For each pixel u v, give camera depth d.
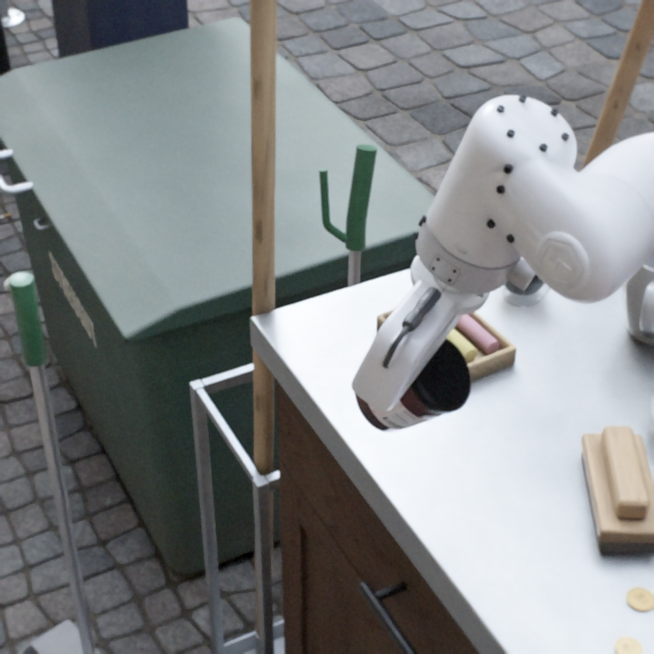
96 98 2.257
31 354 1.472
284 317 1.335
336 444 1.203
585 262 0.789
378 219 1.932
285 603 1.597
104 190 2.015
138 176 2.046
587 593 1.039
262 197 1.225
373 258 1.894
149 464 2.030
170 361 1.848
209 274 1.830
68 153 2.110
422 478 1.145
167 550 2.150
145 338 1.774
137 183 2.029
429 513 1.110
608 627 1.012
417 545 1.091
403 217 1.935
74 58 2.383
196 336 1.843
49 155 2.121
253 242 1.278
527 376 1.260
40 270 2.435
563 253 0.796
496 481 1.142
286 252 1.869
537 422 1.206
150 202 1.984
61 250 2.139
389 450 1.174
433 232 0.890
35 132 2.182
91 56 2.388
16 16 4.058
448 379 1.011
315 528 1.401
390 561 1.218
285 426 1.393
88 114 2.211
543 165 0.810
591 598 1.035
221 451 2.021
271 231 1.263
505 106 0.834
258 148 1.182
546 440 1.186
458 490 1.133
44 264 2.364
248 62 2.354
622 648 0.993
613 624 1.014
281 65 2.342
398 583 1.197
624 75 1.337
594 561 1.067
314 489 1.364
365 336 1.310
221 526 2.135
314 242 1.887
